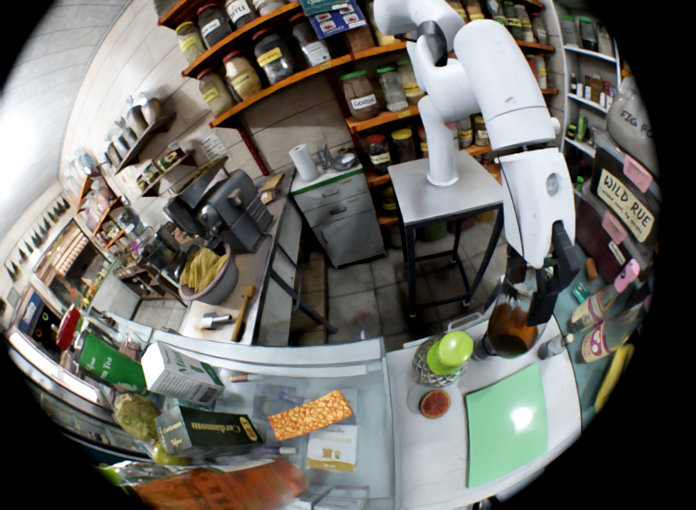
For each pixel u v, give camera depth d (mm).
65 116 686
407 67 949
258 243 849
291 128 1251
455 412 164
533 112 77
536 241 91
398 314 1160
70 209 1561
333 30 624
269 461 95
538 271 91
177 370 174
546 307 77
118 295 2037
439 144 520
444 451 106
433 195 591
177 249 743
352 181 1127
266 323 627
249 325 528
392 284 1360
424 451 124
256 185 1480
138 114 913
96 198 1322
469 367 221
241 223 781
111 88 814
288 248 1011
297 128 1251
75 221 1680
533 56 449
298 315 1222
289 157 1387
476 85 119
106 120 991
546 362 114
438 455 104
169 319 1908
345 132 1265
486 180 525
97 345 156
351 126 950
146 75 857
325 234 1394
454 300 886
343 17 577
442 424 157
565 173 65
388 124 1212
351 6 536
